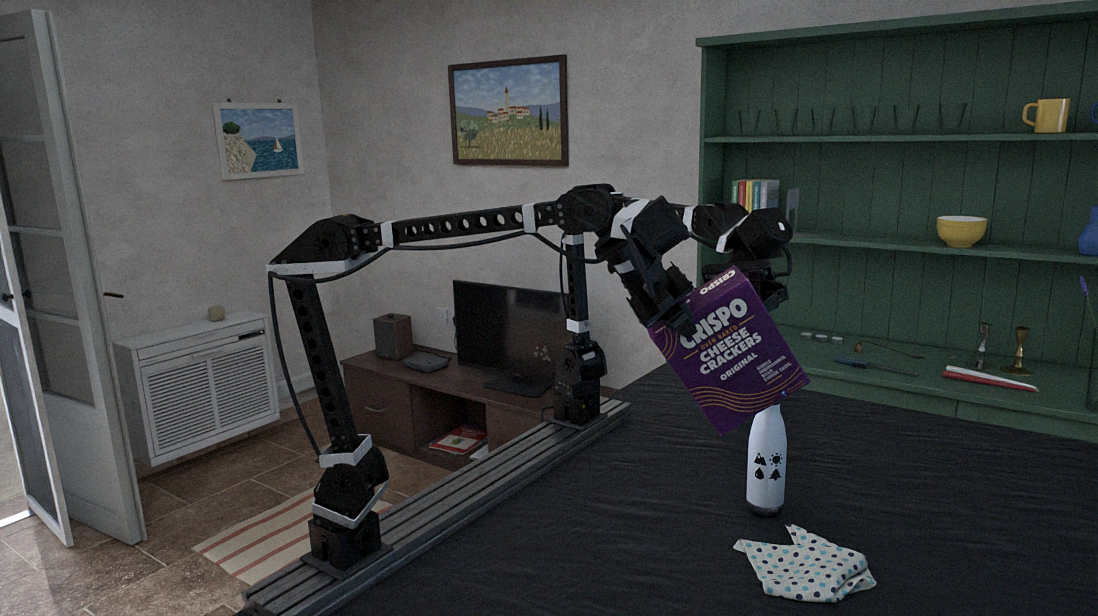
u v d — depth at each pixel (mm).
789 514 1421
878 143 2497
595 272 3335
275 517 3209
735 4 2709
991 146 2306
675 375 2213
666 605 1163
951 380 2203
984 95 2288
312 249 1081
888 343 2577
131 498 2993
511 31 3327
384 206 4083
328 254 1074
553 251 3451
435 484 1492
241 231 3916
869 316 2635
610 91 3093
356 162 4144
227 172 3789
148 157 3483
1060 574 1215
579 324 1704
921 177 2441
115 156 3365
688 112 2907
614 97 3088
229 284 3897
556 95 3242
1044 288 2303
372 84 3933
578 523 1408
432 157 3786
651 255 1014
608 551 1313
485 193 3624
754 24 2684
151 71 3447
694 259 3028
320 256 1081
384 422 3797
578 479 1582
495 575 1252
